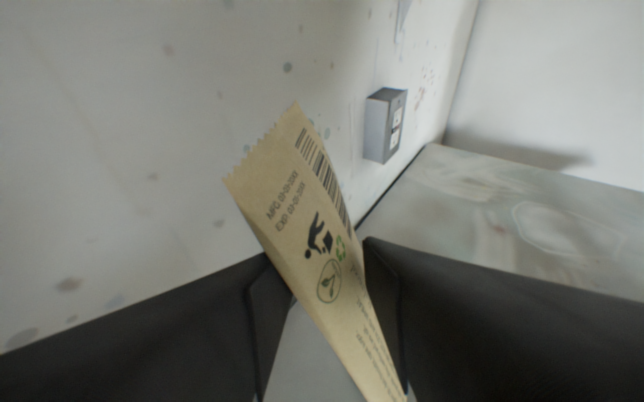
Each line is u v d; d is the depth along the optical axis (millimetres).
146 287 223
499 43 840
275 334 66
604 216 571
